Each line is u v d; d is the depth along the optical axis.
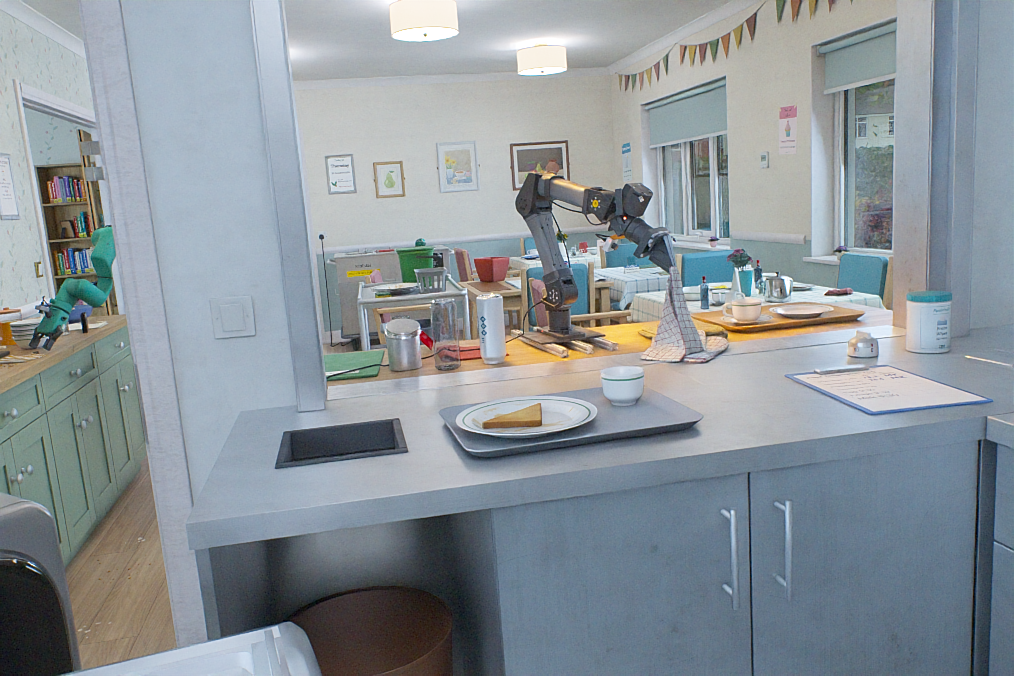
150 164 1.659
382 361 2.211
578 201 2.118
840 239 5.111
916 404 1.437
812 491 1.342
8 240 4.105
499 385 1.831
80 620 2.840
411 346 2.057
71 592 3.063
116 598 2.987
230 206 1.701
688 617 1.336
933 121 1.969
